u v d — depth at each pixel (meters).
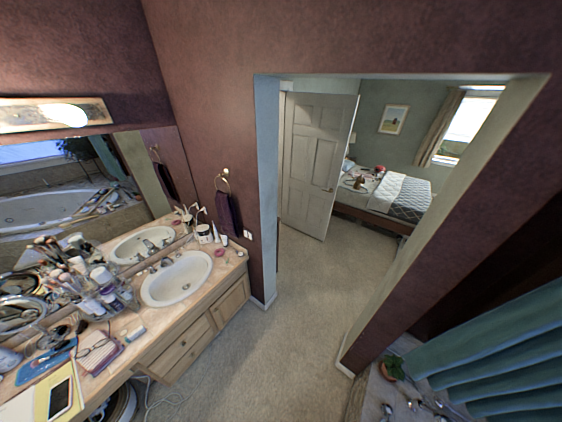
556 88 0.371
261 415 1.330
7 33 0.659
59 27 0.741
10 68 0.687
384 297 0.934
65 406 0.788
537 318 0.493
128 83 0.969
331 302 2.065
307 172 2.424
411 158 4.223
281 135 2.431
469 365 0.711
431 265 0.692
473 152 0.590
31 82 0.733
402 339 1.173
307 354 1.649
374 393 1.106
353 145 4.822
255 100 0.800
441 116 3.511
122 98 0.970
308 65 0.611
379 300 1.017
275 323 1.855
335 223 3.306
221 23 0.717
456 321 0.854
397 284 0.822
